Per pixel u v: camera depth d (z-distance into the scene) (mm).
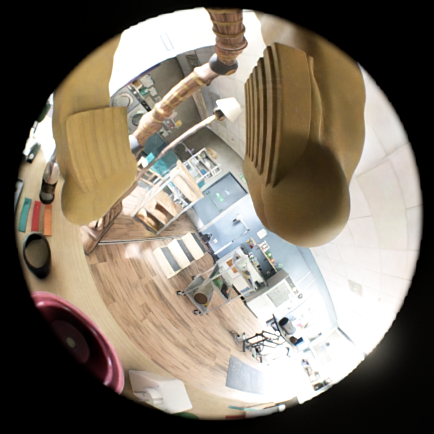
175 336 703
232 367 637
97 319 79
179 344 642
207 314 1369
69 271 82
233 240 3228
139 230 1412
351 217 1057
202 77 264
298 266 3112
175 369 339
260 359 958
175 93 326
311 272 2976
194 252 1694
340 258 1641
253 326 2065
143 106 1798
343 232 1356
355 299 1054
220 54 138
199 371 427
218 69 230
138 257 1110
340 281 1787
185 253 1541
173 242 1555
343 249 1471
